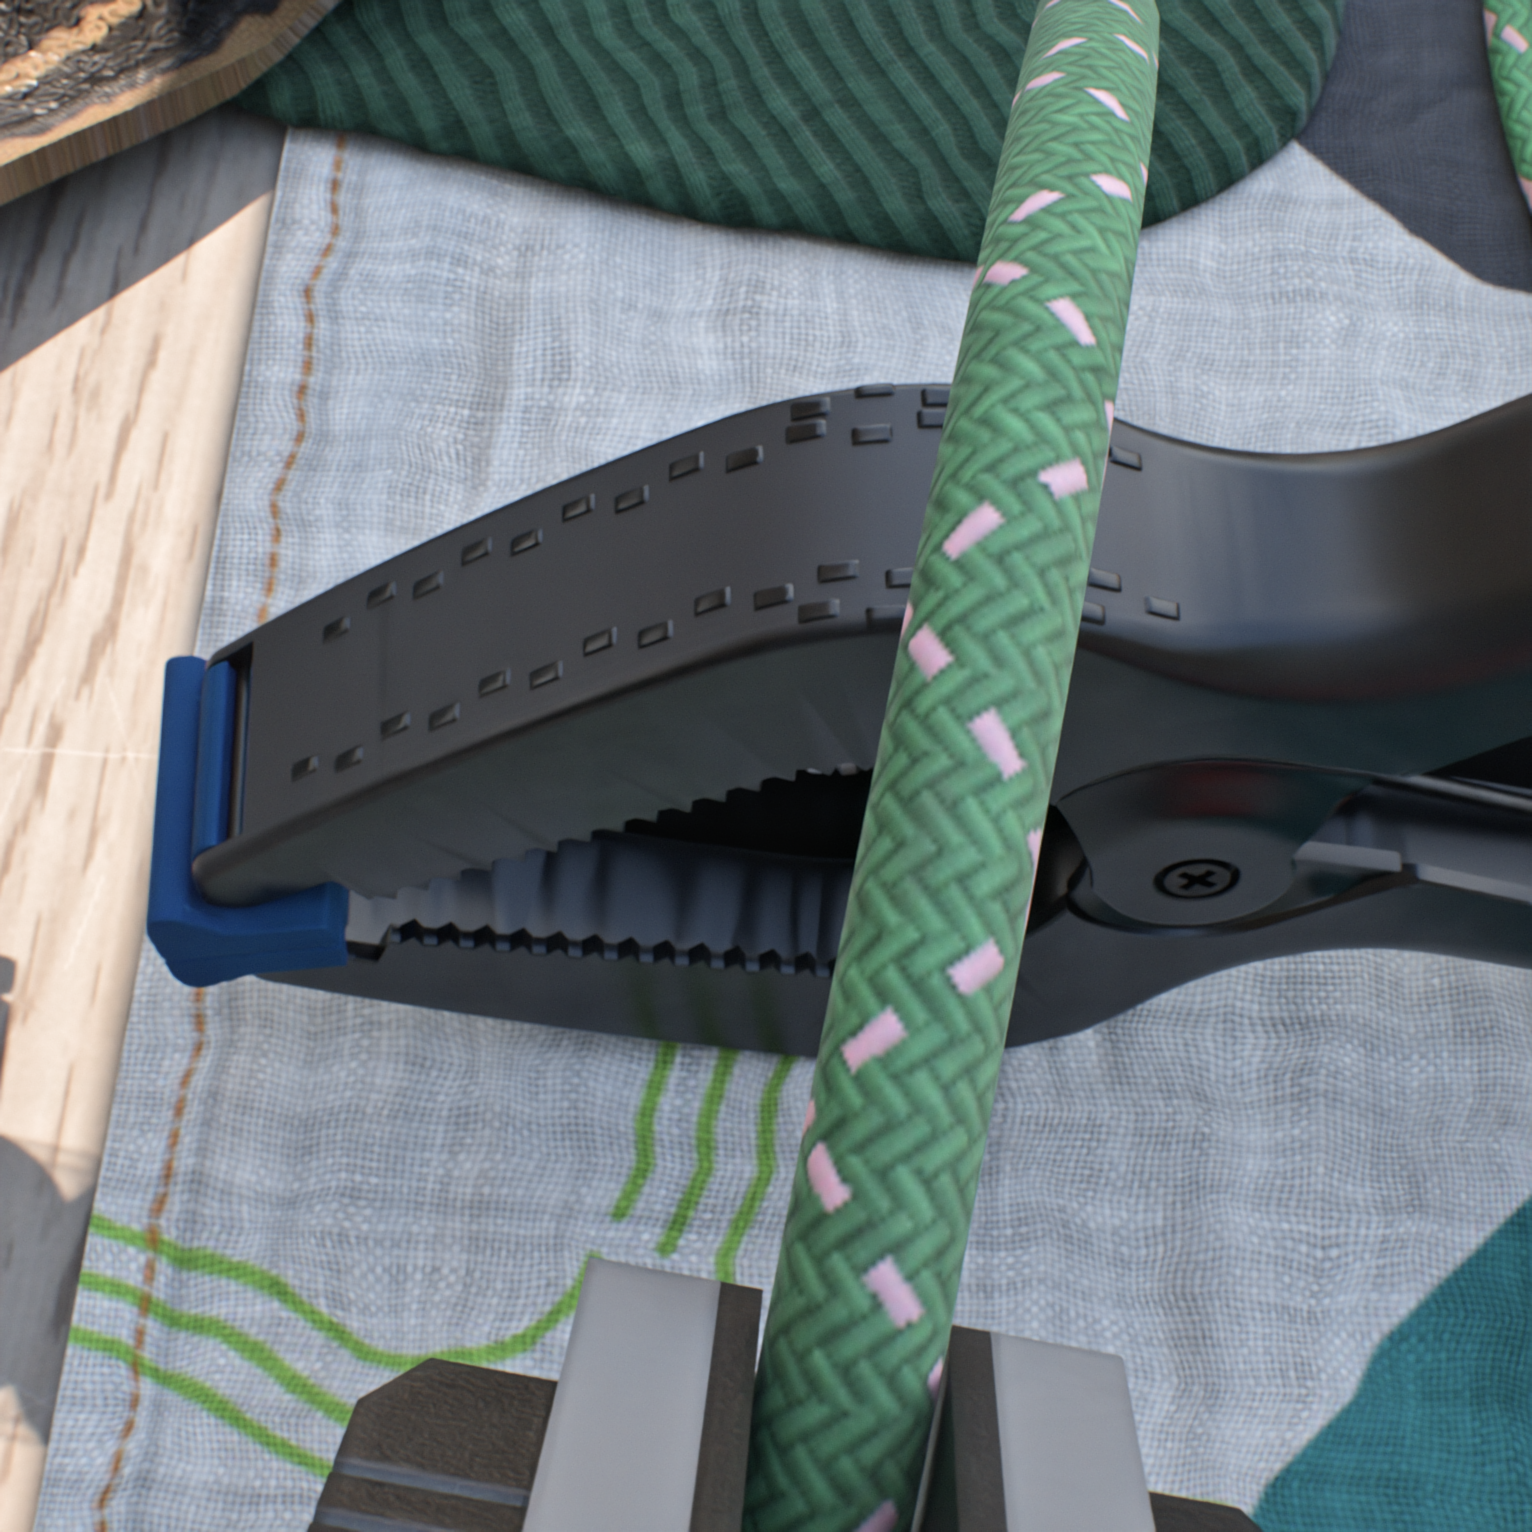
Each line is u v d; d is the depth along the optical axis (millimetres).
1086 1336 294
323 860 270
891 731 129
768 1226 297
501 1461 120
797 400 255
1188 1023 310
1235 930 285
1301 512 256
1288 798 265
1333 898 281
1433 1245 300
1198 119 358
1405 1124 306
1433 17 372
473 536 266
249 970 282
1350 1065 308
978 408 135
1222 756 261
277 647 276
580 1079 303
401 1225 295
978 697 128
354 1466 117
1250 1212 301
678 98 355
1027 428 134
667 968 288
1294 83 361
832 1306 123
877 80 358
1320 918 283
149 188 351
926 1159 123
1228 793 264
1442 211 359
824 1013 296
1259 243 355
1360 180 360
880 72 358
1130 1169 302
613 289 347
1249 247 355
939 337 347
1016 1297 295
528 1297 293
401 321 344
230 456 334
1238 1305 296
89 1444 284
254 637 279
